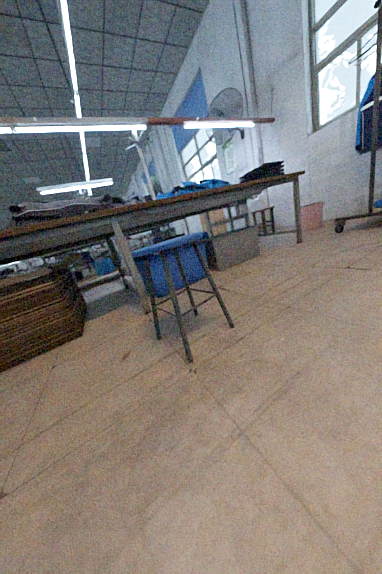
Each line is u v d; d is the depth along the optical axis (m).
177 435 0.433
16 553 0.321
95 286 2.970
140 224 2.004
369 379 0.433
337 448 0.334
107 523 0.325
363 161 2.168
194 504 0.317
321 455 0.332
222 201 2.113
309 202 2.833
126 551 0.289
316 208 2.294
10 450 0.520
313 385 0.456
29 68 3.213
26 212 0.950
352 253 1.223
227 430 0.414
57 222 0.882
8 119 1.428
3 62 3.016
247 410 0.443
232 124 2.403
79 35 2.952
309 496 0.290
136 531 0.306
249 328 0.752
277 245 2.099
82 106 4.328
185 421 0.460
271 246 2.138
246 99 2.957
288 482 0.311
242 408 0.451
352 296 0.765
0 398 0.771
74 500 0.370
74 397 0.653
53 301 1.068
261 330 0.719
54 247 1.746
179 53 3.733
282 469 0.328
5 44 2.796
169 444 0.419
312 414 0.397
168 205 1.172
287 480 0.314
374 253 1.122
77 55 3.230
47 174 6.919
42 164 6.184
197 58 3.592
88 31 2.935
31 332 1.035
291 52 2.359
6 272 6.032
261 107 2.917
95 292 2.469
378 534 0.244
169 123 2.033
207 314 0.972
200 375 0.588
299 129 2.593
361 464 0.307
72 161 6.534
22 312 1.008
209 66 3.434
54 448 0.489
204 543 0.276
